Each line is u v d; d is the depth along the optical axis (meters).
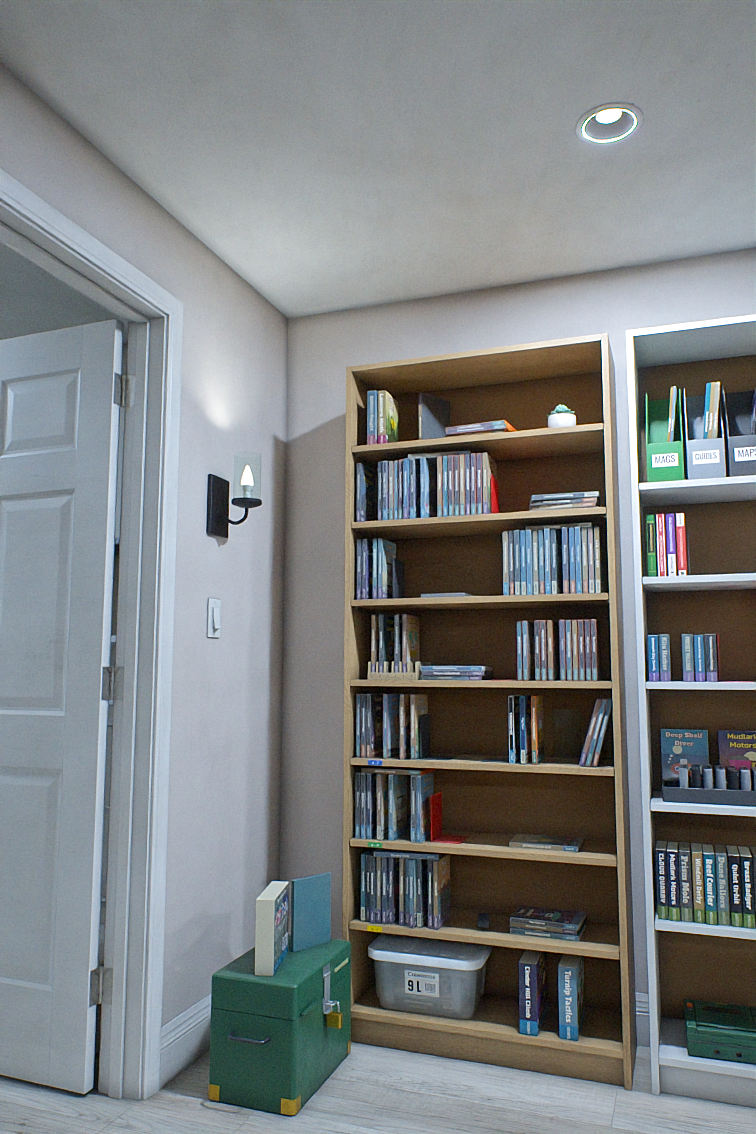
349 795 2.529
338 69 1.829
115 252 2.161
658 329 2.367
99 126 2.023
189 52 1.780
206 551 2.522
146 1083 2.132
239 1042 2.107
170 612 2.301
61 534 2.357
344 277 2.797
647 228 2.482
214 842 2.501
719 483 2.270
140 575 2.291
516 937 2.347
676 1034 2.295
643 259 2.668
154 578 2.276
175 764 2.326
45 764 2.286
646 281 2.692
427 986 2.414
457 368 2.650
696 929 2.167
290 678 2.959
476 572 2.744
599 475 2.644
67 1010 2.172
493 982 2.581
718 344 2.449
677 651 2.508
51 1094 2.148
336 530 2.963
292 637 2.974
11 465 2.453
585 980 2.492
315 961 2.253
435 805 2.529
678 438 2.567
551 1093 2.161
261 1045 2.087
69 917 2.201
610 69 1.826
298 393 3.076
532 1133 1.974
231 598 2.651
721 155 2.129
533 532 2.450
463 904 2.638
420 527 2.608
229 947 2.559
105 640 2.271
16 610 2.387
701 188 2.275
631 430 2.361
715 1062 2.131
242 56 1.791
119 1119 2.030
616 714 2.289
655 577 2.299
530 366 2.631
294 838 2.886
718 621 2.479
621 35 1.728
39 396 2.444
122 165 2.179
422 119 1.994
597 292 2.742
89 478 2.339
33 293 2.923
